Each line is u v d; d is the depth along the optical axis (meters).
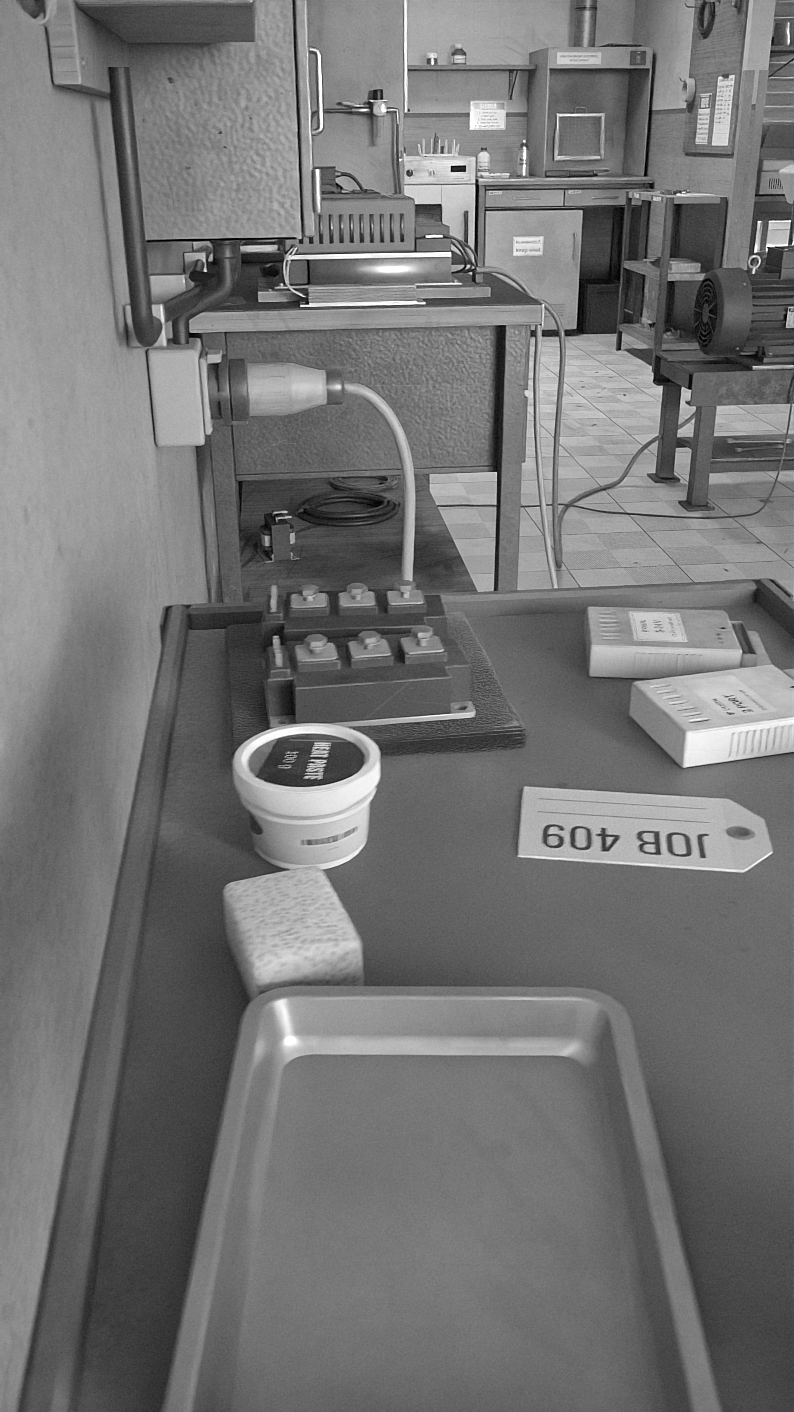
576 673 0.686
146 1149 0.366
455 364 2.126
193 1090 0.388
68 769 0.782
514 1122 0.371
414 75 6.682
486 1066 0.394
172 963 0.448
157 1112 0.380
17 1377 0.566
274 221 1.298
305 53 1.231
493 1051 0.399
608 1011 0.389
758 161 5.349
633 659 0.672
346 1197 0.346
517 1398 0.290
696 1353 0.279
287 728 0.530
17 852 0.627
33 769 0.677
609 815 0.541
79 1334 0.299
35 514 0.719
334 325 2.015
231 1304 0.309
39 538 0.728
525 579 3.115
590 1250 0.328
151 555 1.345
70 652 0.812
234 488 2.141
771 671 0.635
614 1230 0.334
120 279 1.192
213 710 0.646
